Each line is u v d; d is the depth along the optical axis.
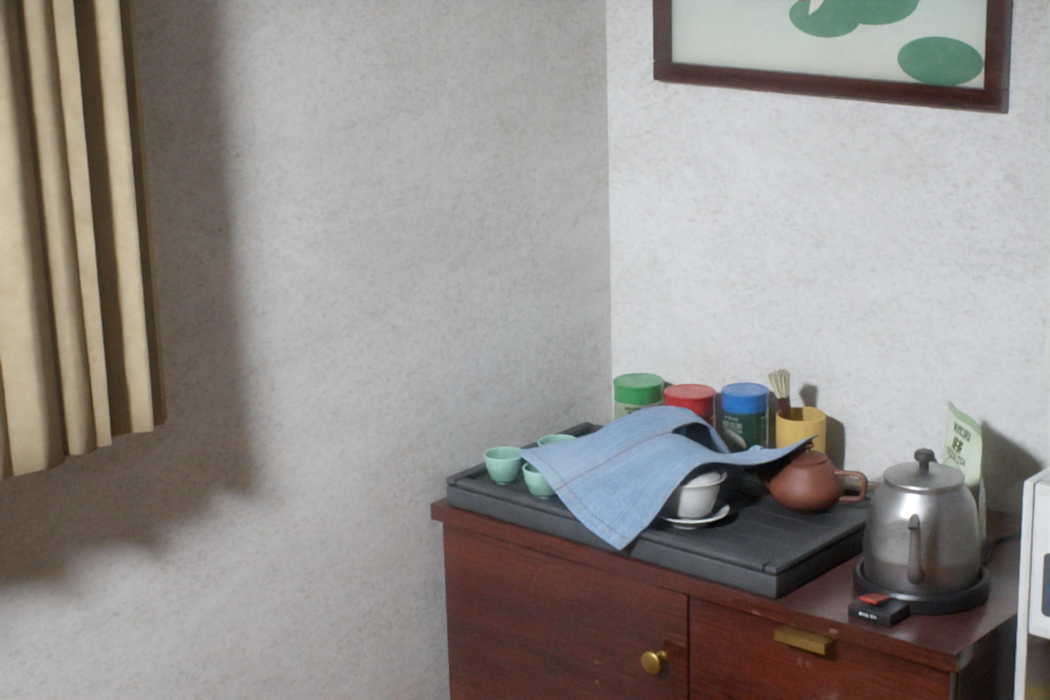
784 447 2.765
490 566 2.726
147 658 2.459
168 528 2.451
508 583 2.710
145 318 2.251
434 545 2.837
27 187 2.077
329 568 2.680
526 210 2.871
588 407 3.060
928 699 2.293
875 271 2.731
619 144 2.977
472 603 2.767
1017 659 2.295
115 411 2.255
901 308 2.717
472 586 2.759
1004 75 2.519
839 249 2.762
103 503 2.366
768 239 2.837
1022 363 2.614
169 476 2.438
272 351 2.535
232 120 2.422
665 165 2.929
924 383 2.721
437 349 2.774
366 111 2.593
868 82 2.647
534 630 2.697
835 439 2.840
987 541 2.567
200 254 2.418
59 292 2.139
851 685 2.362
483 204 2.798
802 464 2.571
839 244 2.760
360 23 2.559
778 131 2.784
